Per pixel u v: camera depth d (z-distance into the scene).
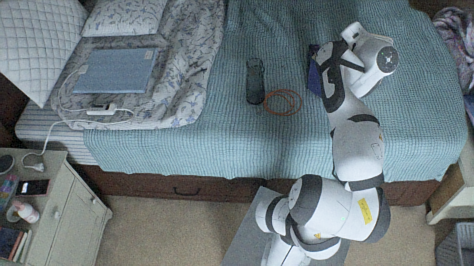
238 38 1.735
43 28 1.439
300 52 1.654
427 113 1.399
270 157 1.396
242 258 1.253
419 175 1.461
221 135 1.370
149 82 1.524
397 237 1.727
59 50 1.518
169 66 1.543
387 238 1.728
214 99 1.485
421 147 1.317
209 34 1.725
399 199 1.725
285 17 1.813
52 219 1.301
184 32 1.734
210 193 1.780
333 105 0.748
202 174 1.549
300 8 1.866
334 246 0.714
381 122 1.378
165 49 1.666
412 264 1.634
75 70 1.603
